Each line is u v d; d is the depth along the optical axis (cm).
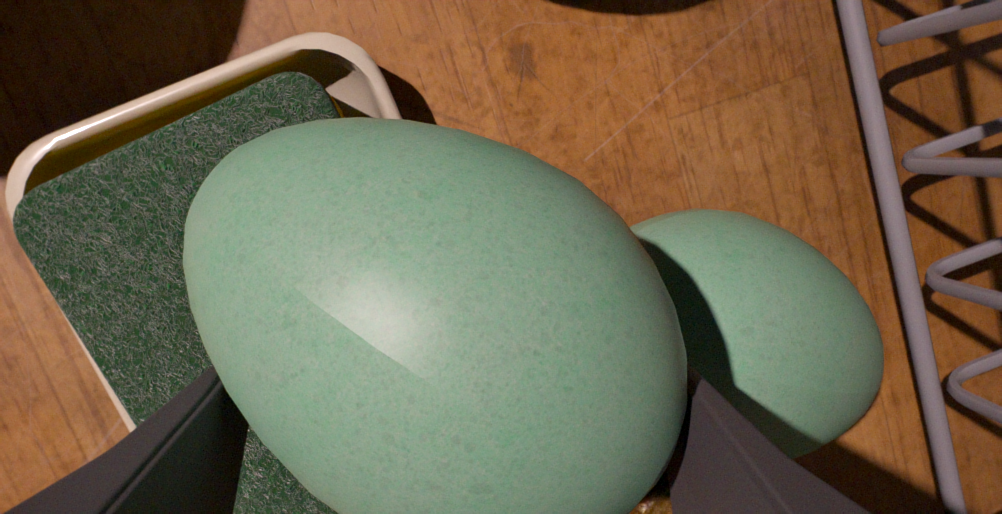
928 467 21.5
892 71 19.4
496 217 8.2
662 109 18.5
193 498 9.0
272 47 15.1
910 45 19.4
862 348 14.6
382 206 8.2
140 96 16.4
